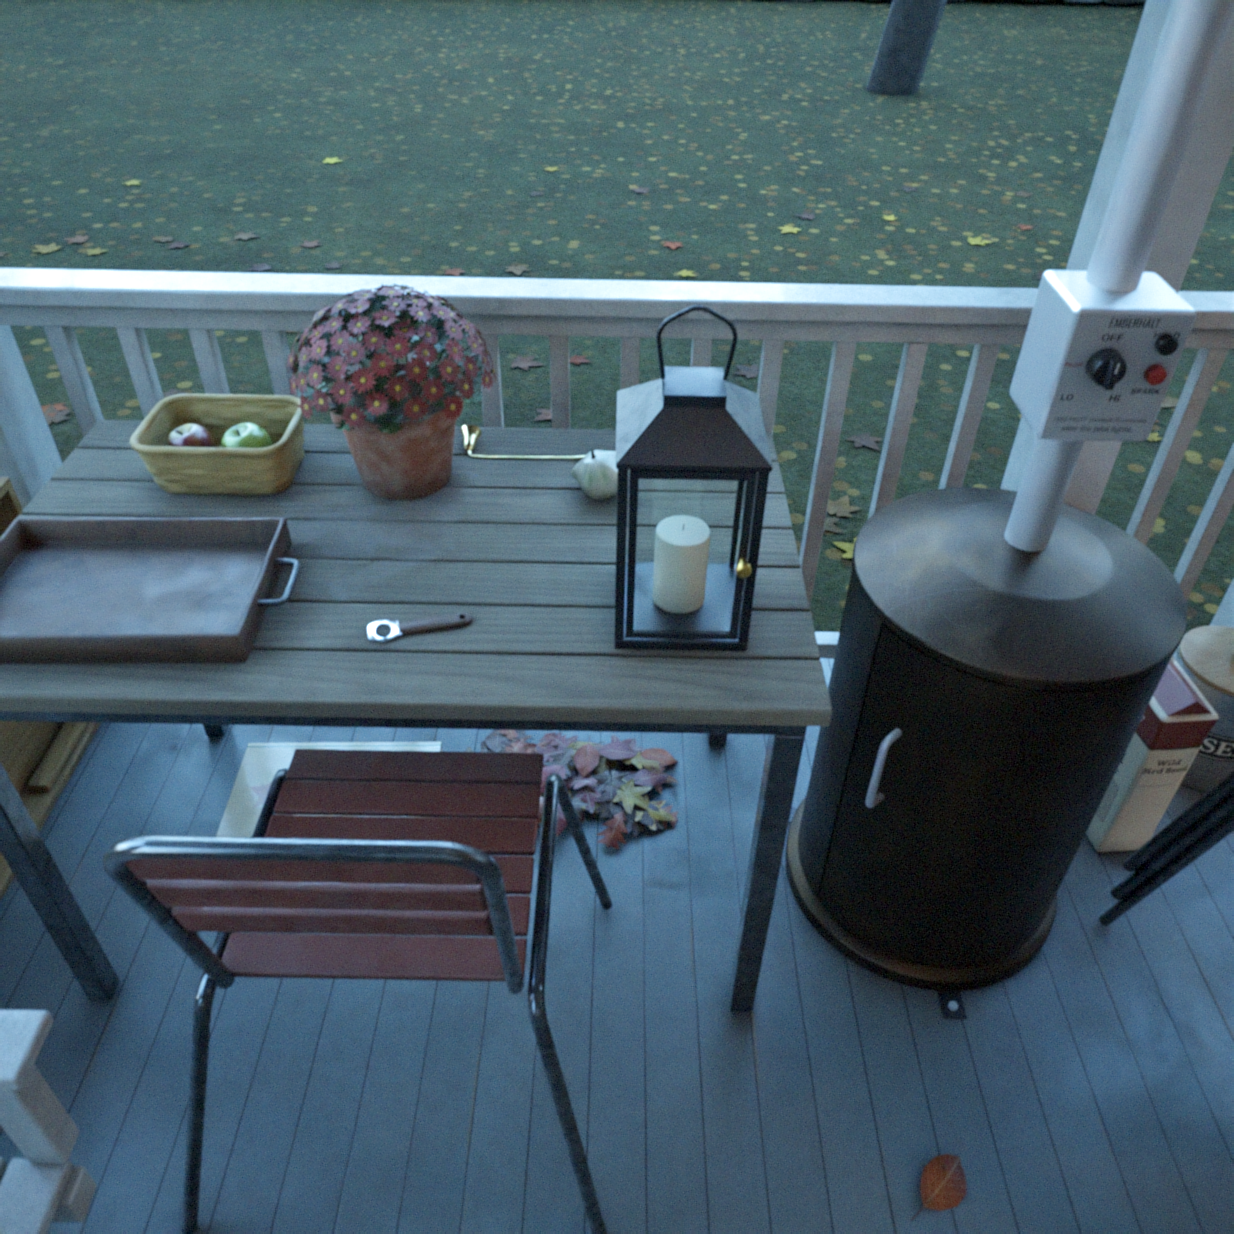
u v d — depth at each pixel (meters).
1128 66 1.598
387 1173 1.499
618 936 1.814
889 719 1.474
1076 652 1.323
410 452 1.491
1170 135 1.076
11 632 1.294
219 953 1.288
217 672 1.253
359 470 1.552
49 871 1.507
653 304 1.742
